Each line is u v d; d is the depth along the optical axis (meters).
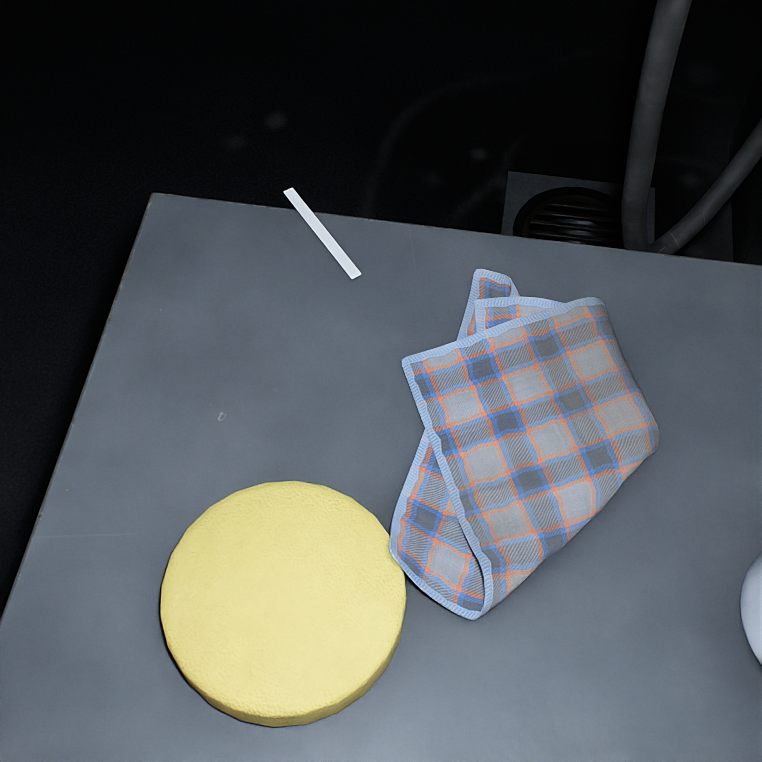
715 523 0.459
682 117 1.830
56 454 1.461
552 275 0.531
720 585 0.443
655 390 0.495
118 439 0.477
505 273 0.531
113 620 0.432
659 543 0.453
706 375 0.500
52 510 0.458
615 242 1.682
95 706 0.413
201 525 0.428
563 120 1.823
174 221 0.547
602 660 0.425
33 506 1.419
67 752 0.404
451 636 0.430
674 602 0.439
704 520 0.459
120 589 0.439
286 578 0.416
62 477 0.467
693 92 1.864
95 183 1.732
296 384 0.494
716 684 0.421
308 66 1.888
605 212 1.728
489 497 0.455
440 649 0.427
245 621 0.406
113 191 1.723
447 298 0.522
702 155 1.782
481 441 0.471
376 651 0.402
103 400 0.488
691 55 1.915
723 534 0.456
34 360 1.544
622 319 0.517
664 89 0.597
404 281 0.528
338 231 0.545
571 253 0.539
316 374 0.497
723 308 0.521
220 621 0.406
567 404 0.477
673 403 0.491
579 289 0.526
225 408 0.487
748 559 0.450
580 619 0.435
